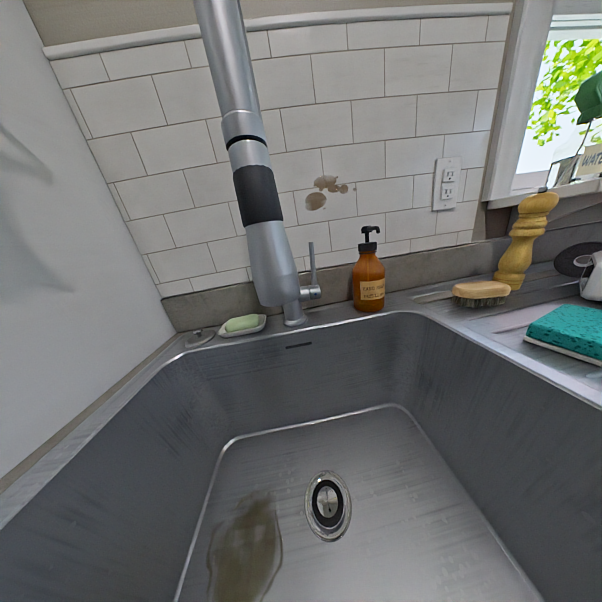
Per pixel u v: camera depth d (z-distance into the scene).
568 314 0.204
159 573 0.204
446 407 0.288
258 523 0.270
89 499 0.163
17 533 0.121
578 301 0.273
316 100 0.299
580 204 0.316
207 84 0.274
